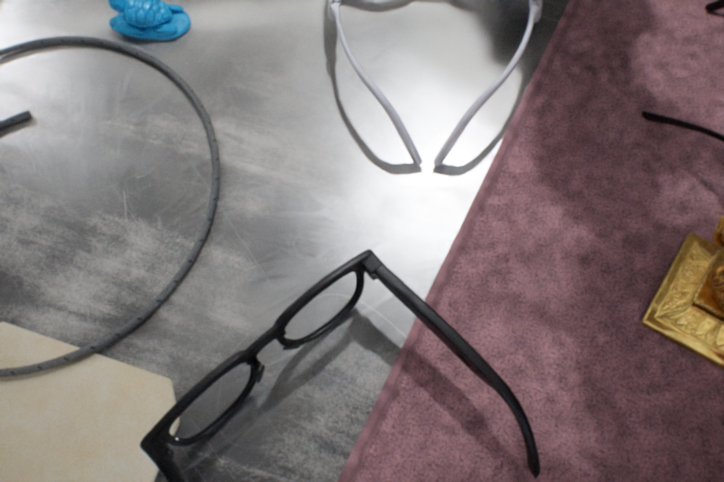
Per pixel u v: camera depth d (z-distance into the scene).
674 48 0.479
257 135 0.471
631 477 0.362
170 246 0.437
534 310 0.403
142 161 0.466
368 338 0.405
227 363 0.356
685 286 0.394
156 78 0.495
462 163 0.453
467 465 0.368
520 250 0.420
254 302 0.418
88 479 0.376
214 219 0.444
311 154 0.462
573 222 0.426
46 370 0.404
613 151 0.446
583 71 0.474
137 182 0.459
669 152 0.444
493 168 0.445
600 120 0.457
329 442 0.381
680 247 0.414
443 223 0.435
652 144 0.447
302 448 0.381
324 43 0.502
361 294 0.405
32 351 0.409
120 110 0.485
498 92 0.476
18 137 0.479
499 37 0.497
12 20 0.525
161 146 0.470
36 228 0.447
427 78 0.484
